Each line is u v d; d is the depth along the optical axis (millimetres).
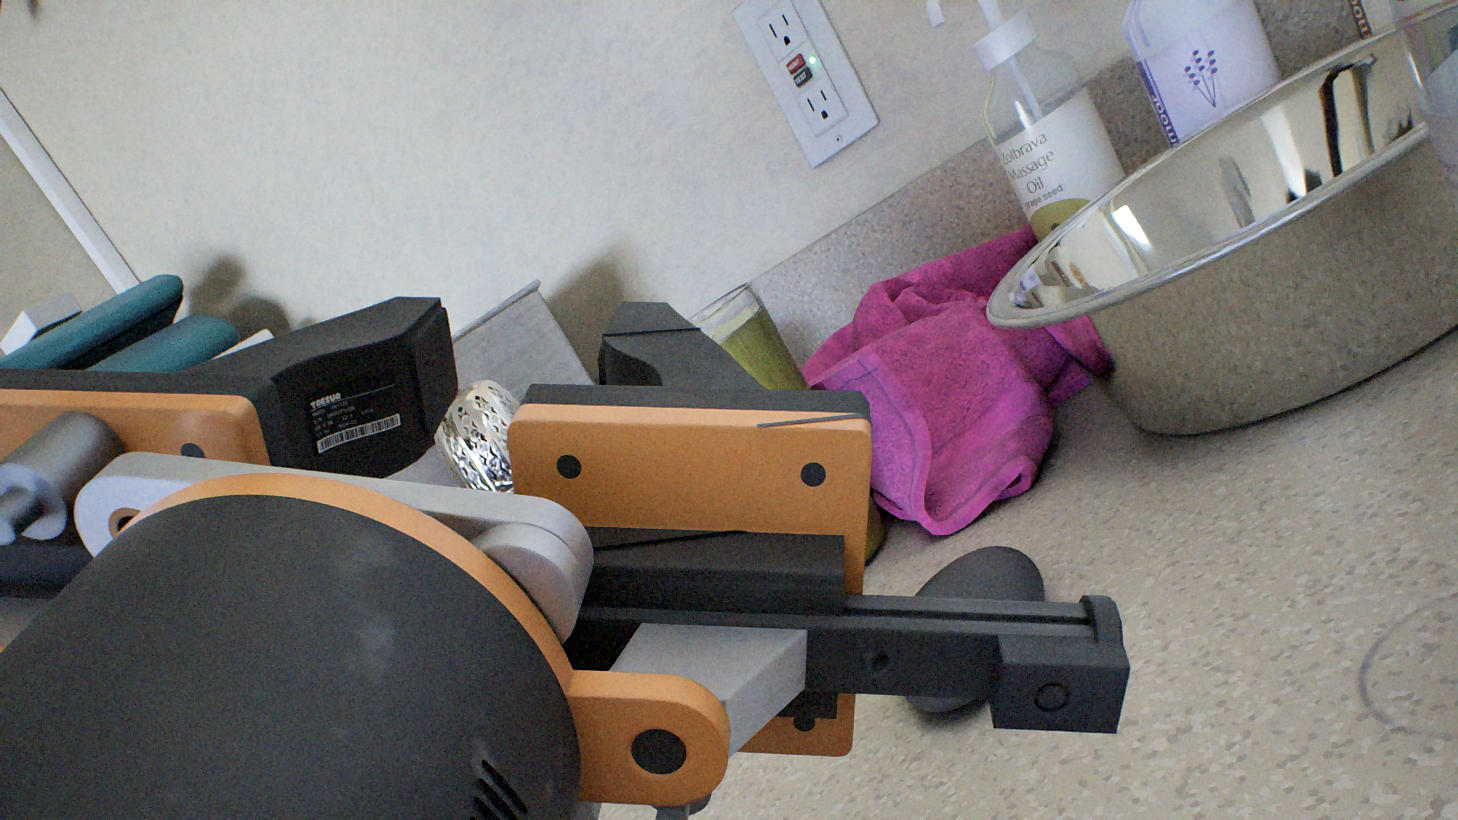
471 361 843
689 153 864
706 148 851
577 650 129
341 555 96
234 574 91
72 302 1343
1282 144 464
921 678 127
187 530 96
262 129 1225
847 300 826
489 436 459
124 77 1352
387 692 88
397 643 92
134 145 1437
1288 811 222
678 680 113
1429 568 258
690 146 859
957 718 331
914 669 127
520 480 129
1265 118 465
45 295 1632
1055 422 498
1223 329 349
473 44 944
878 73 725
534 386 132
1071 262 476
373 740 84
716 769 115
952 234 739
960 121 709
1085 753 278
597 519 131
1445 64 152
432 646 95
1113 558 356
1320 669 252
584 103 903
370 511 102
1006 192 697
